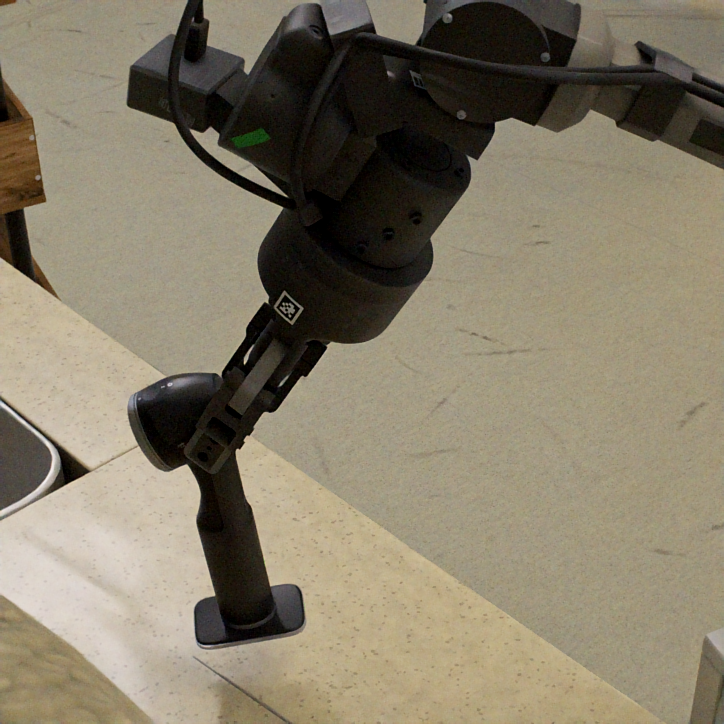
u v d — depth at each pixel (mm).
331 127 652
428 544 2393
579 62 626
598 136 3539
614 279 3022
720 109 641
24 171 2014
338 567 1018
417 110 651
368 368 2791
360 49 632
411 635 964
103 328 2922
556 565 2345
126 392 1188
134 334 2902
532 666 939
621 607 2265
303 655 952
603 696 916
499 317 2919
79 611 988
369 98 645
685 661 2169
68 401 1180
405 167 661
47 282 2194
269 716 910
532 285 3010
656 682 2138
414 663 944
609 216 3229
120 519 1063
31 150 2003
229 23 4161
